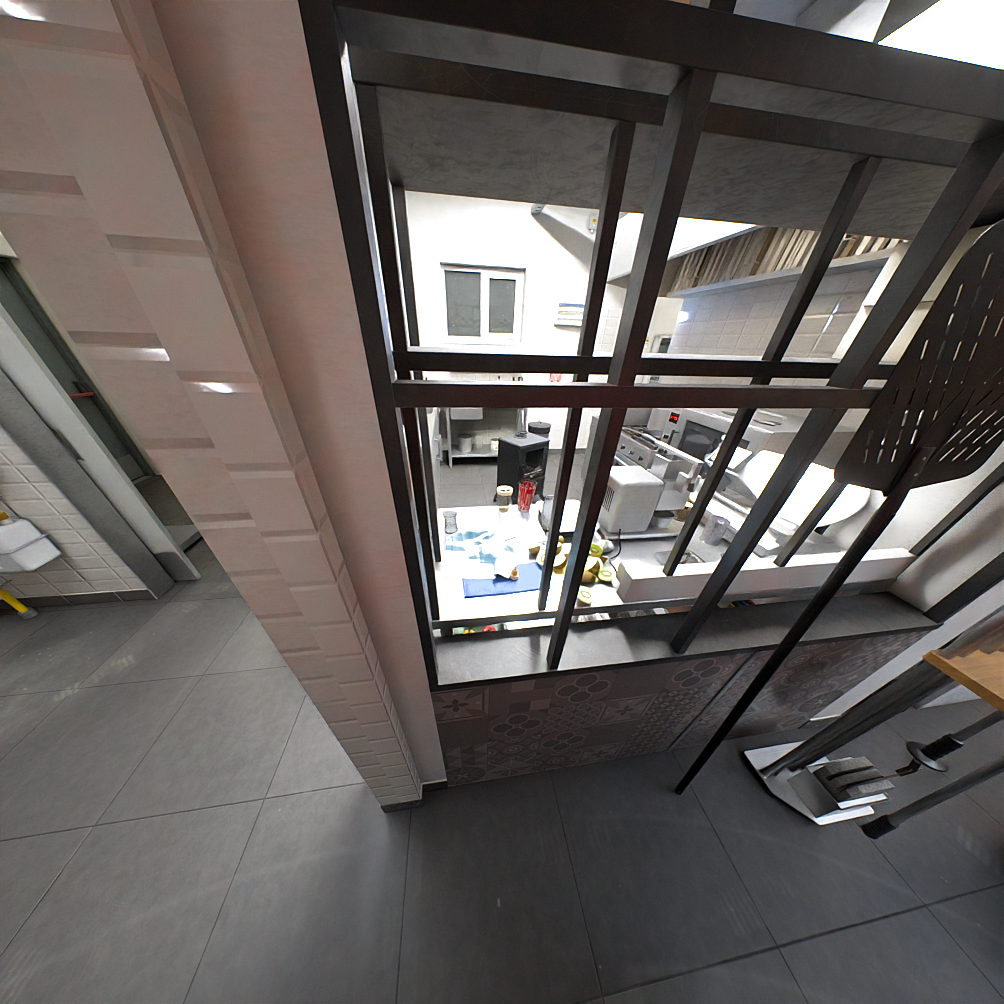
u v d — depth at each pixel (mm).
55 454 1554
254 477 362
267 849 1069
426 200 3075
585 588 938
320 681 615
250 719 1425
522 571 1056
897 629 972
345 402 374
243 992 837
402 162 483
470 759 1099
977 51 758
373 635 631
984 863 1092
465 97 348
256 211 274
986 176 337
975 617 1013
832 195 540
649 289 353
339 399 371
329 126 253
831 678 1147
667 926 953
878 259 1425
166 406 309
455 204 3120
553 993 849
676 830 1142
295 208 277
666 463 1137
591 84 355
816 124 401
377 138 356
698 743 1378
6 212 225
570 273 3580
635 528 1222
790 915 979
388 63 328
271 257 292
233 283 280
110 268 249
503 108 362
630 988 860
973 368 474
